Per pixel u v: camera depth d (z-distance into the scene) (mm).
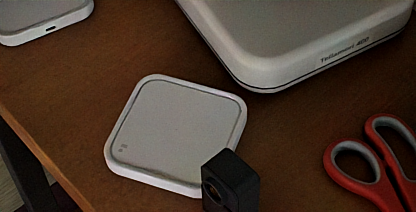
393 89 578
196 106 556
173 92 565
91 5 629
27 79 596
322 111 567
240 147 550
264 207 519
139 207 522
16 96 586
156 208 521
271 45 548
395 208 501
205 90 565
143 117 552
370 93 576
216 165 454
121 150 535
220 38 562
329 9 569
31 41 621
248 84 561
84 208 540
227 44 555
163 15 633
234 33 557
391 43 606
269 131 557
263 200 522
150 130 545
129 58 605
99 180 536
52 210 1128
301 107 570
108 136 560
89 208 525
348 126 558
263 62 541
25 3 629
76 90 587
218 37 564
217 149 533
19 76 598
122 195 528
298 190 526
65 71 599
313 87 581
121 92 584
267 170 537
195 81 589
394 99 572
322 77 587
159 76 574
